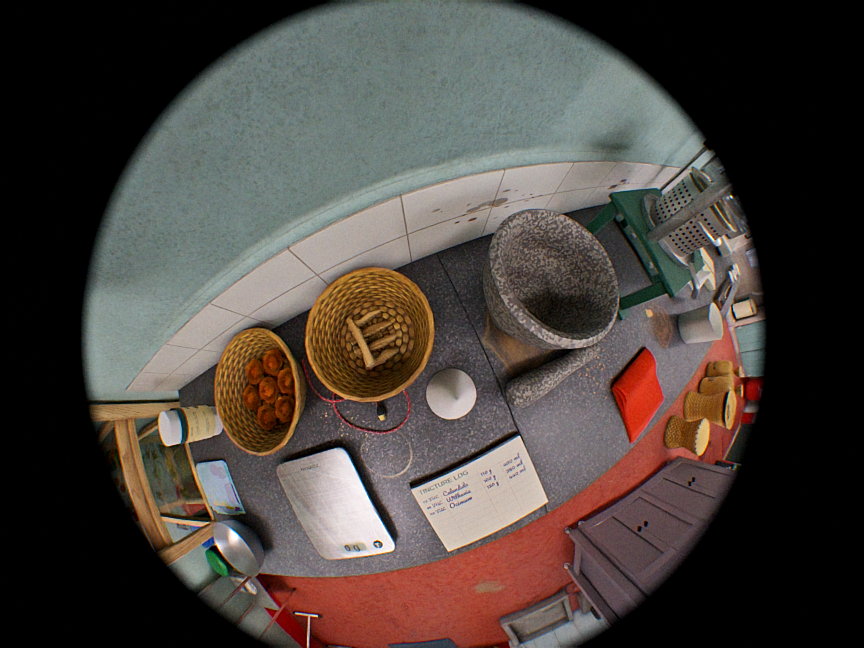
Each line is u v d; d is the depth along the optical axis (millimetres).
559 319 267
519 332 213
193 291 162
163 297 135
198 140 57
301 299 298
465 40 62
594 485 919
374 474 284
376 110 105
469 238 341
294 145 104
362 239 239
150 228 75
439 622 741
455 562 878
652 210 199
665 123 112
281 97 67
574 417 284
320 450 294
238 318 250
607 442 270
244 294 216
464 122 136
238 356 288
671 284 184
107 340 94
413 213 232
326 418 304
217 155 75
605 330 179
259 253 183
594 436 275
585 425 280
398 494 276
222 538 219
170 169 57
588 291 231
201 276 155
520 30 51
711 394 784
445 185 204
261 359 322
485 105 121
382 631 717
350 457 276
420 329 291
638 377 269
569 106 121
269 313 286
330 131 108
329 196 166
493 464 269
